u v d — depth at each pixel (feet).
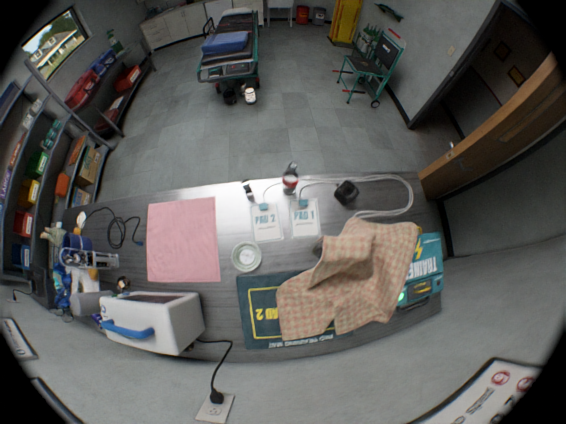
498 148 1.589
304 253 1.873
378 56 4.915
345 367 1.204
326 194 2.077
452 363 0.621
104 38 3.545
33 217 1.699
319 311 1.610
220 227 1.929
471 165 2.317
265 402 0.827
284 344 1.509
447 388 0.407
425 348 1.029
